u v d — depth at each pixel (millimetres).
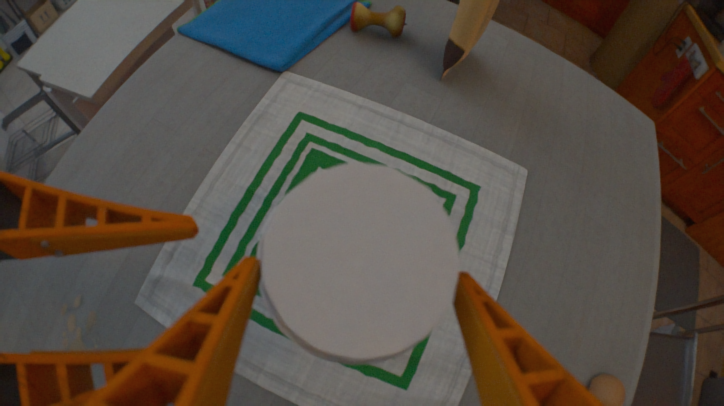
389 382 199
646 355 782
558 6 2060
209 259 224
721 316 1094
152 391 50
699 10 740
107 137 264
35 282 196
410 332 73
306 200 78
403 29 345
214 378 53
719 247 1167
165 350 55
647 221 266
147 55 861
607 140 305
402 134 279
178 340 59
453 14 370
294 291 73
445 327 216
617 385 177
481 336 73
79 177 243
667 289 1159
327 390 194
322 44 325
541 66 343
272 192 249
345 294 74
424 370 203
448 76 317
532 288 232
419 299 75
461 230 247
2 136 803
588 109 322
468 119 294
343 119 282
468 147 279
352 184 80
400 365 204
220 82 296
